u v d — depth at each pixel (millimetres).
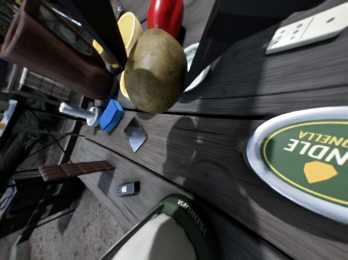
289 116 100
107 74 348
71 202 1835
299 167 93
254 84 158
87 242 1502
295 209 122
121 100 362
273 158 100
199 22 234
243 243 138
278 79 147
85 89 325
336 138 89
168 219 126
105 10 86
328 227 115
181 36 257
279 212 127
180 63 95
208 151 174
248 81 163
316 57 137
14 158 3736
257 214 134
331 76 129
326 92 128
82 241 1561
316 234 117
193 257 107
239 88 167
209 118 183
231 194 148
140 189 240
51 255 1859
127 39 346
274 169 99
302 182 91
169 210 138
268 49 153
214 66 197
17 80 1225
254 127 148
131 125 299
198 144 185
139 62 85
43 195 1557
